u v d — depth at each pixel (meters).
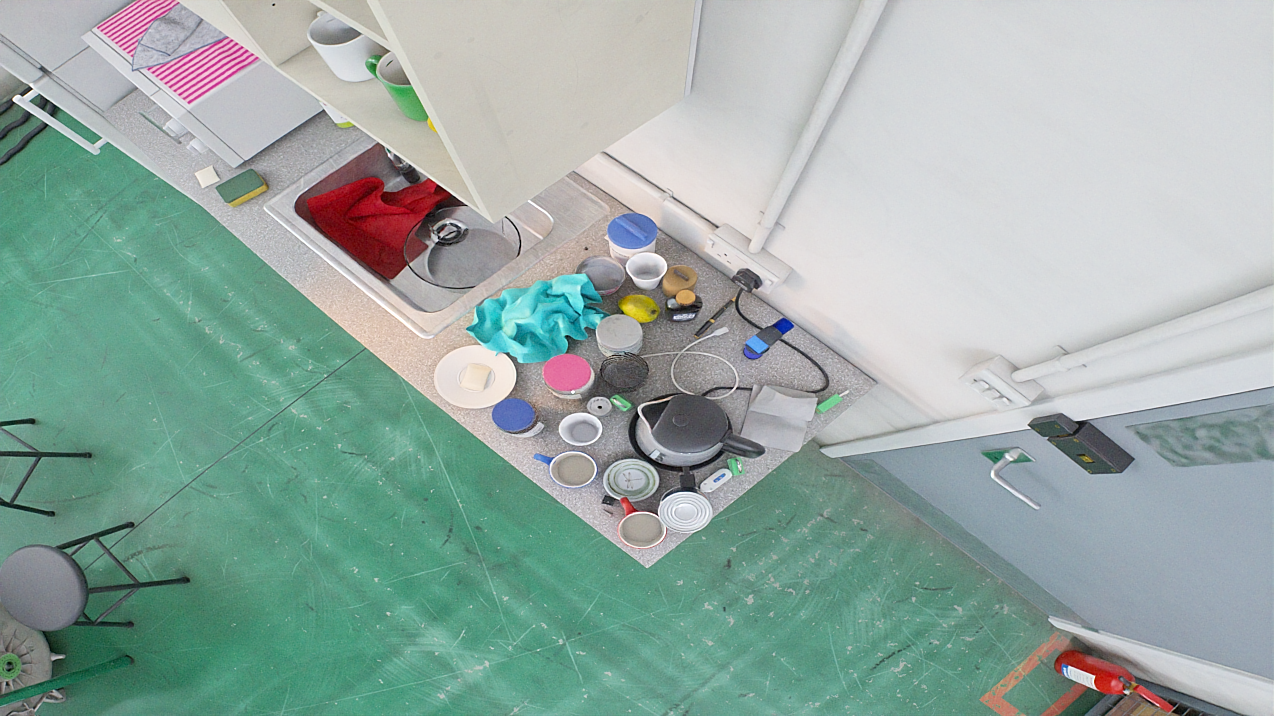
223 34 1.312
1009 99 0.560
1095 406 0.869
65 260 2.453
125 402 2.317
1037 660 2.084
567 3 0.570
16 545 2.190
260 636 2.126
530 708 2.074
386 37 0.492
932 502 1.928
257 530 2.212
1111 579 1.414
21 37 1.289
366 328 1.441
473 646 2.123
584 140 0.833
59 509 2.224
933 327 1.043
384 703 2.076
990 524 1.718
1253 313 0.552
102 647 2.107
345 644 2.123
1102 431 0.939
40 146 2.587
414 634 2.132
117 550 2.191
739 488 1.359
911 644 2.109
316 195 1.559
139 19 1.342
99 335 2.378
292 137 1.554
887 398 1.454
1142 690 1.685
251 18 0.810
